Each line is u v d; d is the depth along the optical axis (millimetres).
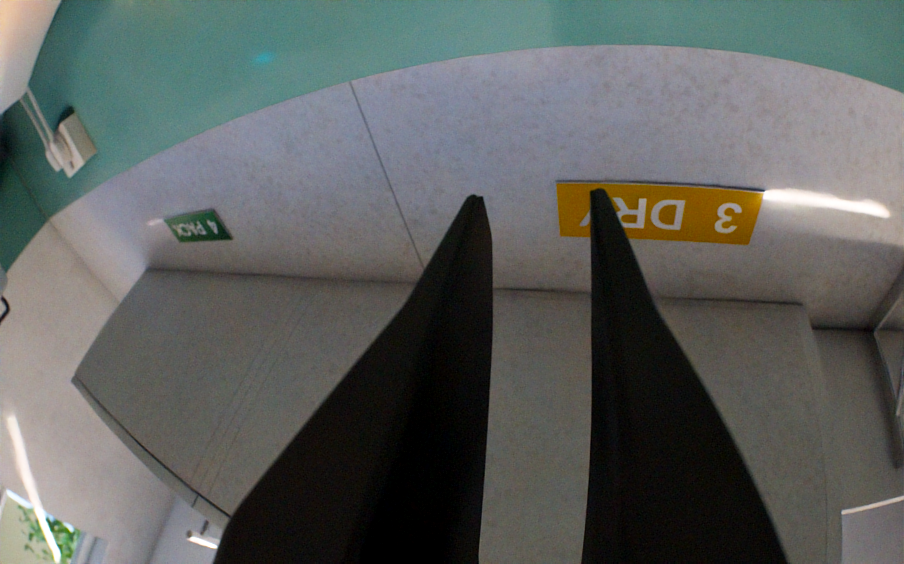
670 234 276
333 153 317
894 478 149
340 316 417
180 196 433
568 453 260
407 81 249
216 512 275
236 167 361
